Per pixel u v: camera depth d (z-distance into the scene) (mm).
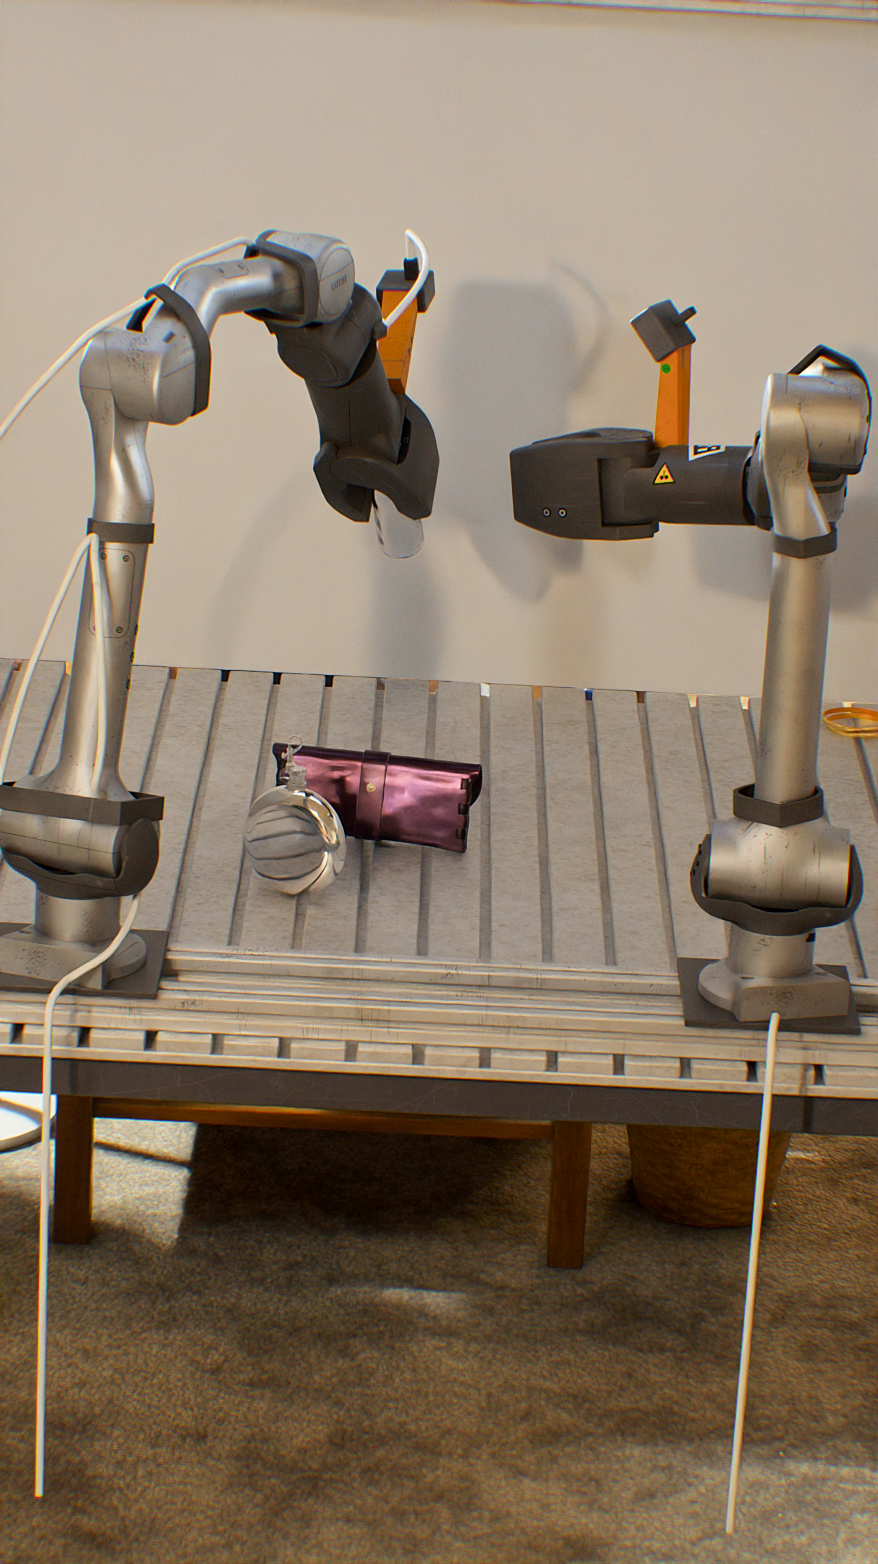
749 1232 4564
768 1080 3026
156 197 3833
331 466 3377
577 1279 4428
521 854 3513
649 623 3962
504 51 3786
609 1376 4207
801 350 3874
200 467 3916
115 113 3808
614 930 3350
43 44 3788
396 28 3780
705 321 3866
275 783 3660
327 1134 4764
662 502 3312
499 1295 4379
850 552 3937
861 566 3941
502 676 3980
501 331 3871
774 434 2965
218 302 3074
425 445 3429
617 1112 3104
